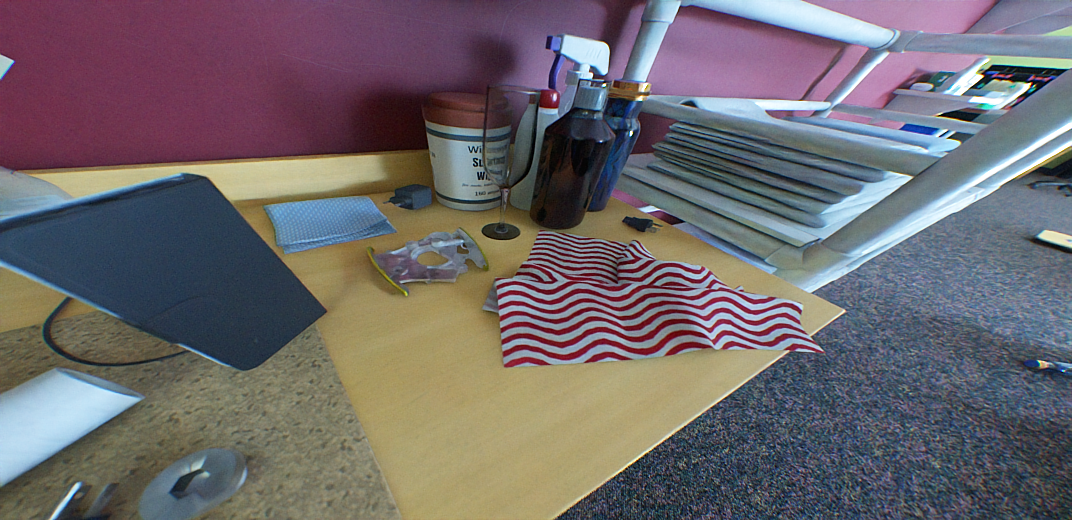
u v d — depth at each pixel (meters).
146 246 0.142
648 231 0.461
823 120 0.584
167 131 0.343
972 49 0.666
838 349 1.390
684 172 0.554
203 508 0.145
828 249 0.372
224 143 0.375
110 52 0.283
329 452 0.186
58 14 0.256
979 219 3.040
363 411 0.211
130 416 0.192
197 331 0.176
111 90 0.301
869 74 0.984
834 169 0.395
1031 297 1.909
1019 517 0.893
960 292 1.884
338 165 0.435
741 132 0.409
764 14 0.513
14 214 0.114
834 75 0.892
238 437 0.188
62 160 0.324
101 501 0.152
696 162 0.544
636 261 0.351
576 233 0.448
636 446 0.208
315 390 0.217
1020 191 4.135
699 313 0.287
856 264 0.970
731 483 0.900
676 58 0.584
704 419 1.057
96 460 0.172
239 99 0.349
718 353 0.282
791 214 0.447
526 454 0.198
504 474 0.188
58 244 0.117
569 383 0.243
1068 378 1.368
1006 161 0.257
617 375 0.253
